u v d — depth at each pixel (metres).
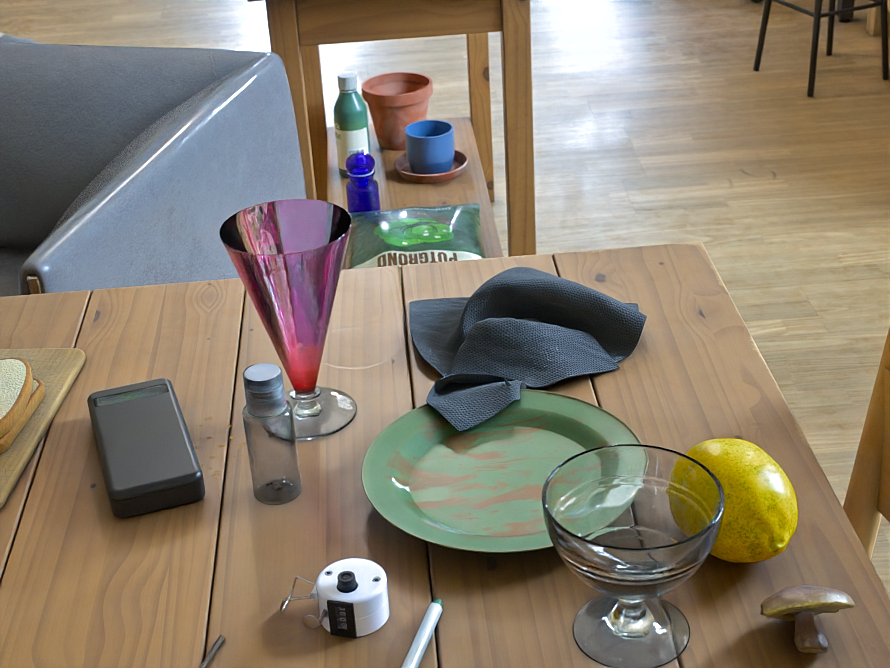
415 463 1.031
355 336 1.219
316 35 2.255
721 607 0.892
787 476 1.009
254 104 1.901
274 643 0.884
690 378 1.131
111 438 1.056
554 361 1.135
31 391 1.124
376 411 1.113
